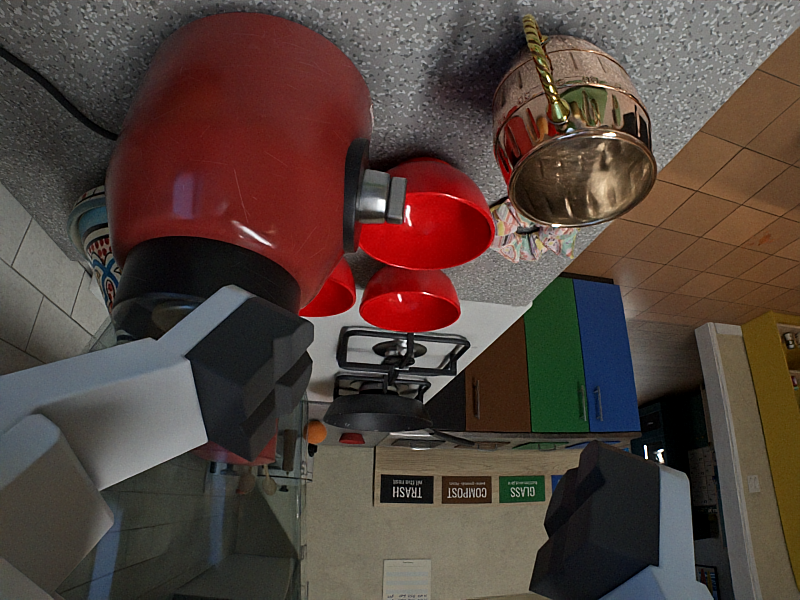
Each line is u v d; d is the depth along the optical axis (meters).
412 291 0.464
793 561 2.374
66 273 0.524
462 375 2.021
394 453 2.249
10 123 0.309
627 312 2.916
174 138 0.196
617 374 2.181
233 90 0.208
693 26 0.234
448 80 0.295
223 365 0.055
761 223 1.888
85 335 0.590
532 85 0.226
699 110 0.296
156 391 0.053
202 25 0.227
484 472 2.294
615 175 0.279
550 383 2.089
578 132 0.206
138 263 0.201
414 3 0.241
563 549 0.053
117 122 0.319
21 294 0.432
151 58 0.268
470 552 2.133
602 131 0.203
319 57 0.243
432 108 0.320
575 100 0.211
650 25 0.239
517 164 0.231
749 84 1.202
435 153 0.364
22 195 0.398
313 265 0.242
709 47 0.246
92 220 0.371
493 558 2.139
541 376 2.094
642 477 0.052
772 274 2.345
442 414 1.932
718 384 2.872
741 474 2.600
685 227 1.977
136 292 0.193
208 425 0.062
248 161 0.204
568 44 0.231
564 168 0.305
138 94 0.226
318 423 1.507
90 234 0.377
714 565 4.534
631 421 2.090
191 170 0.197
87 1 0.225
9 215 0.398
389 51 0.274
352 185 0.247
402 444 2.087
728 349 3.002
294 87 0.225
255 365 0.056
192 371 0.056
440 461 2.276
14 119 0.305
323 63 0.244
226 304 0.063
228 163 0.200
